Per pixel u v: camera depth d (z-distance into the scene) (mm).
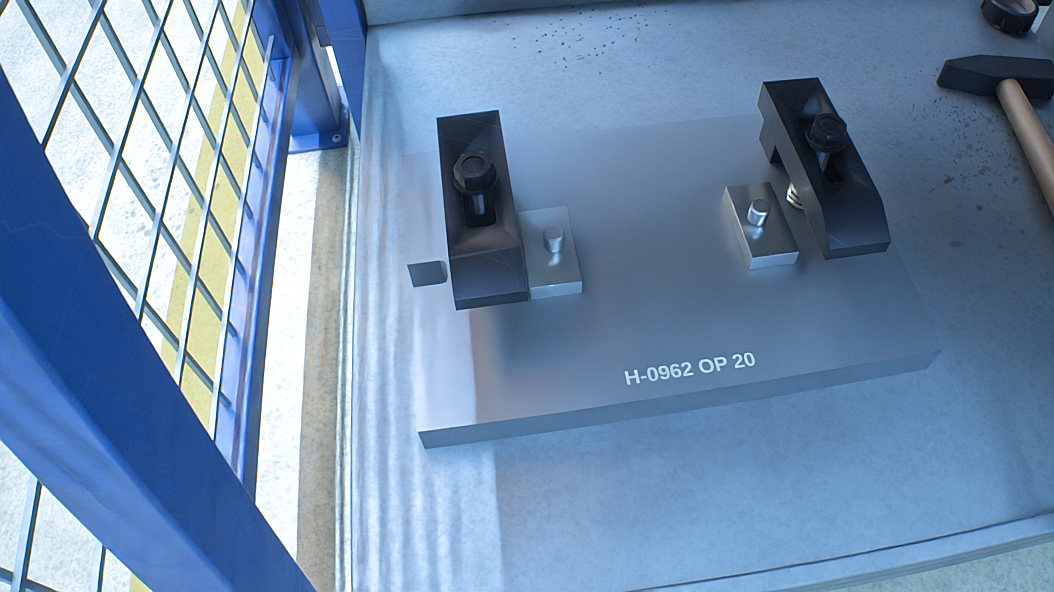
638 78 580
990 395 424
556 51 600
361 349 454
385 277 483
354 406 434
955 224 495
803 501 395
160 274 663
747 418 423
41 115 796
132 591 504
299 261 666
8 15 923
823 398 428
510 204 414
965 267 475
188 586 226
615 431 421
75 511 189
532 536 390
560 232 437
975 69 549
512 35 613
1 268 134
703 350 420
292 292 647
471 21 626
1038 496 387
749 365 413
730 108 560
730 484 402
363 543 389
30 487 240
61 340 154
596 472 408
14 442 165
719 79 578
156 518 194
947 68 556
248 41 845
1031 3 609
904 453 407
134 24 882
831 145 421
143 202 364
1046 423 411
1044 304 457
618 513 395
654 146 505
